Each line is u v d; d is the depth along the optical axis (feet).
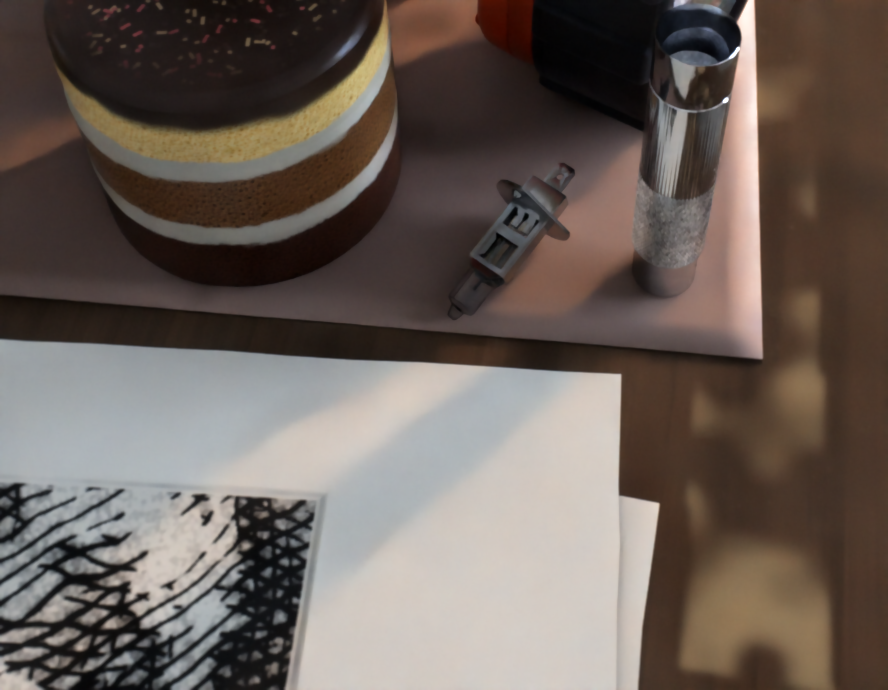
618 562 1.055
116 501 1.097
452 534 1.073
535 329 1.201
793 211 1.281
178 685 1.004
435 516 1.083
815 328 1.198
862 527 1.081
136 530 1.081
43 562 1.066
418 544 1.068
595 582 1.045
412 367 1.170
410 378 1.163
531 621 1.027
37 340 1.209
